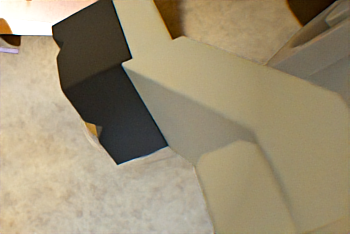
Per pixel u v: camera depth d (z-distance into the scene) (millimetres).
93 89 57
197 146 53
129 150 65
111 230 255
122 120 61
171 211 241
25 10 239
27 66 276
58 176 268
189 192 237
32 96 275
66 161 266
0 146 284
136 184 249
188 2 237
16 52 271
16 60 279
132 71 52
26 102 276
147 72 50
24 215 277
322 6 209
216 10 231
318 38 130
